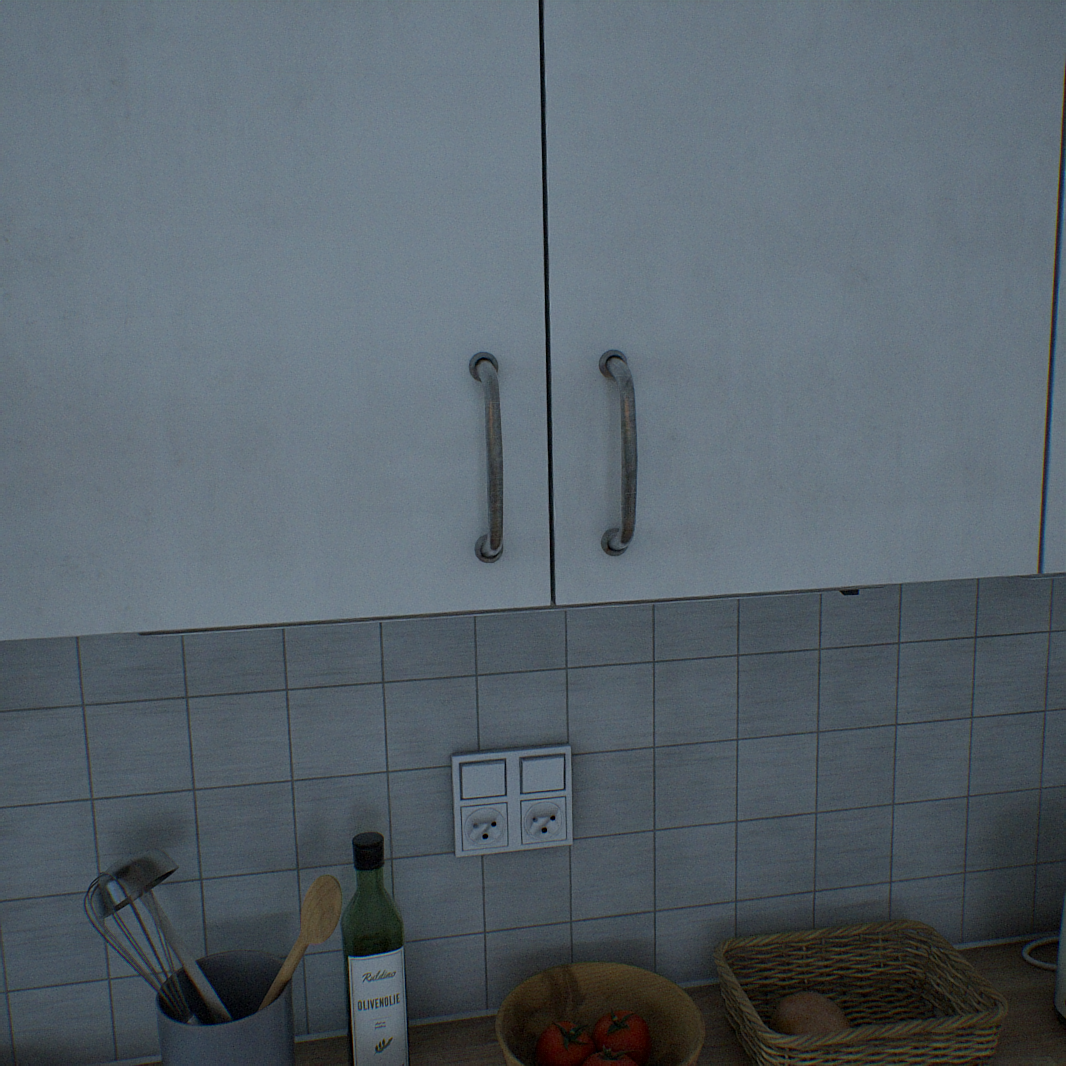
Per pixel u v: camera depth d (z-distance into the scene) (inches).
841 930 45.52
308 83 25.64
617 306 27.99
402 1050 39.71
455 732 43.08
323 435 26.98
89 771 40.39
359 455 27.24
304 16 25.39
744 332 28.80
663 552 29.30
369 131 26.08
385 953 38.85
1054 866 50.02
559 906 45.20
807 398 29.46
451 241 26.88
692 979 47.04
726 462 29.27
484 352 27.38
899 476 30.39
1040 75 29.38
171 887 41.71
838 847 47.50
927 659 46.94
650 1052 40.82
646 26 27.03
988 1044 39.69
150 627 26.85
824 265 28.96
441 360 27.29
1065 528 31.75
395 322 26.91
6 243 24.85
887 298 29.48
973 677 47.55
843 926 45.70
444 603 28.28
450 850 43.82
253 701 41.24
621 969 43.57
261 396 26.53
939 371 30.14
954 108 29.02
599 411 28.33
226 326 26.11
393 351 27.01
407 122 26.23
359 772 42.53
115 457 26.06
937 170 29.20
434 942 44.30
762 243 28.52
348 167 26.11
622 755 44.71
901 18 28.34
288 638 41.13
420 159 26.42
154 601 26.77
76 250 25.17
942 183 29.29
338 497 27.29
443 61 26.18
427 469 27.64
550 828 43.94
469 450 27.79
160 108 25.07
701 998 46.09
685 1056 39.86
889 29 28.32
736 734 45.63
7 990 41.04
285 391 26.63
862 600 45.85
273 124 25.62
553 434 28.18
